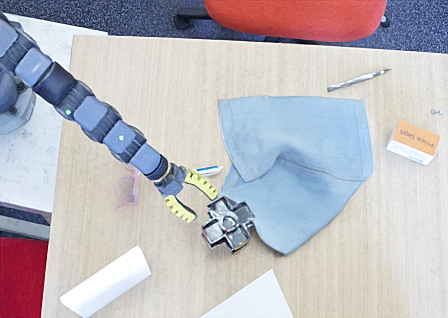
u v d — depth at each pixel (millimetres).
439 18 2284
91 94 1021
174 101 1382
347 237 1317
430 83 1410
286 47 1422
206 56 1411
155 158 1100
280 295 1139
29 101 1528
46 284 1277
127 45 1414
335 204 1308
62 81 995
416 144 1318
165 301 1275
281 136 1336
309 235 1295
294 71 1408
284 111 1380
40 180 1523
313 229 1296
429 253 1313
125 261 1090
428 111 1393
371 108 1391
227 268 1295
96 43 1413
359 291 1290
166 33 2238
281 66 1410
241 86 1395
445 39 2263
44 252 1561
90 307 1207
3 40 960
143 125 1367
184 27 2234
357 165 1350
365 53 1424
